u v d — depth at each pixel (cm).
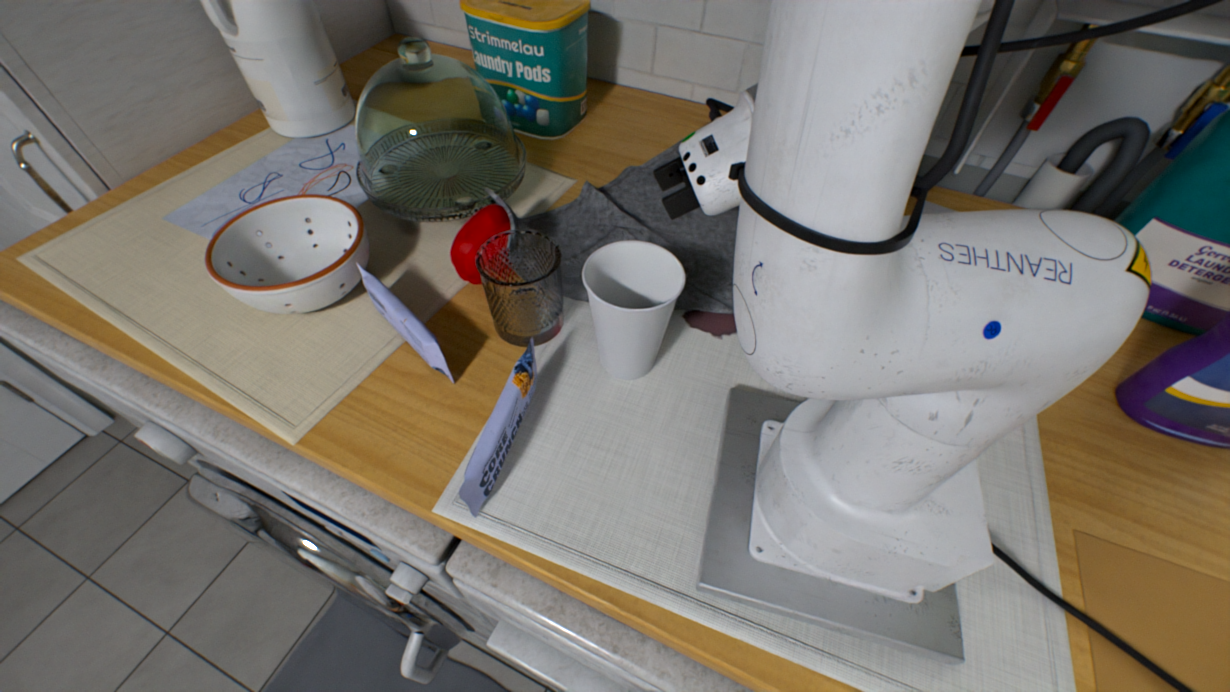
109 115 68.6
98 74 66.1
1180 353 46.1
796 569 39.2
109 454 160.0
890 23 12.5
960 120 19.2
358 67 94.9
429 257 63.5
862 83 13.5
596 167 76.0
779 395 51.6
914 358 19.7
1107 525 43.9
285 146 78.3
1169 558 42.3
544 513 44.0
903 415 27.2
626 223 65.4
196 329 56.0
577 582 40.6
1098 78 63.9
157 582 137.4
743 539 41.0
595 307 44.8
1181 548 42.8
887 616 37.7
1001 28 17.9
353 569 68.6
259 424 49.0
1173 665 37.6
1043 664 37.5
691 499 44.9
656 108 86.9
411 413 49.9
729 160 34.8
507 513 43.9
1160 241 53.1
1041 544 42.8
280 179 73.1
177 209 68.6
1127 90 63.6
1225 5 55.8
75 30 62.8
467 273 57.0
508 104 78.4
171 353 53.9
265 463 51.1
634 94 89.8
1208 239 50.6
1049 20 57.2
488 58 74.3
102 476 155.5
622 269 49.5
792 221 16.9
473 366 53.4
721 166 35.0
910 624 37.4
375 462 46.7
